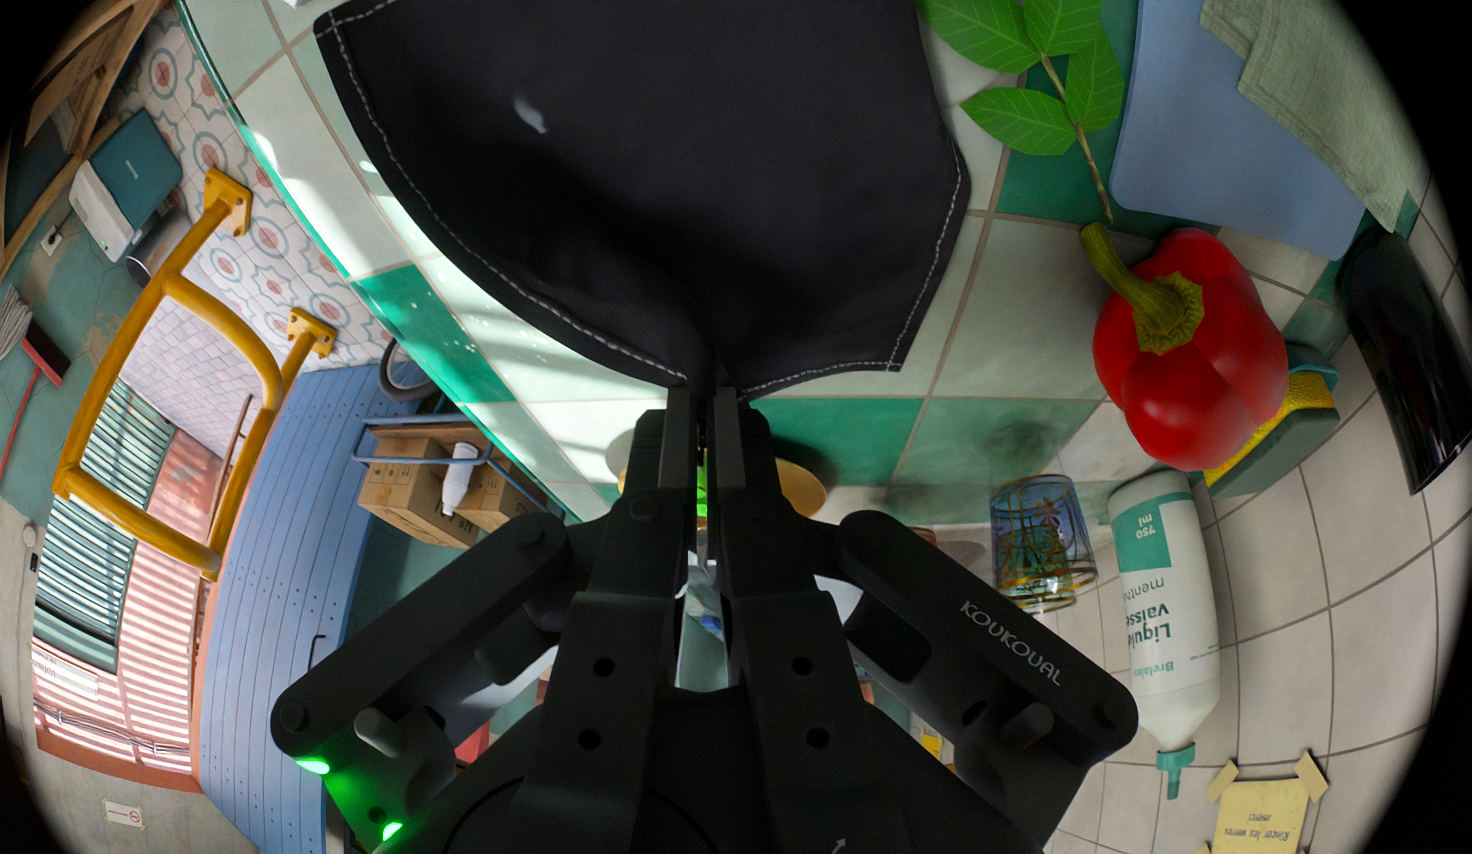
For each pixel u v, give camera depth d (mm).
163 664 1967
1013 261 132
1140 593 227
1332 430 96
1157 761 174
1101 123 75
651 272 110
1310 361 97
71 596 1041
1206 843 115
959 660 58
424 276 158
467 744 925
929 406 211
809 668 51
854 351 178
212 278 1127
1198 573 196
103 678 1144
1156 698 185
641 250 140
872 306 151
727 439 94
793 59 85
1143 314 99
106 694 1110
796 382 188
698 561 481
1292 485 144
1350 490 87
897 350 178
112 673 1288
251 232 983
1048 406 199
